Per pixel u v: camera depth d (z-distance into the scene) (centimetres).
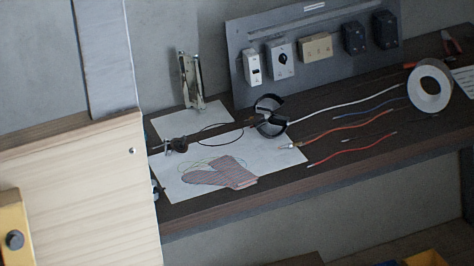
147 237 151.5
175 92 402.0
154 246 152.2
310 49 387.2
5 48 378.9
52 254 148.2
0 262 146.3
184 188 353.8
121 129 145.8
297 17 388.1
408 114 373.1
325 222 436.4
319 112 382.5
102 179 147.1
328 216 436.0
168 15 392.6
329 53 389.8
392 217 444.8
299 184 349.1
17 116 387.3
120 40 143.1
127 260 151.7
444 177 446.5
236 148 370.0
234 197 345.7
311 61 388.7
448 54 403.3
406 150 356.9
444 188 448.1
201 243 423.2
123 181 148.0
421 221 449.5
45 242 147.4
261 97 369.9
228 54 384.8
